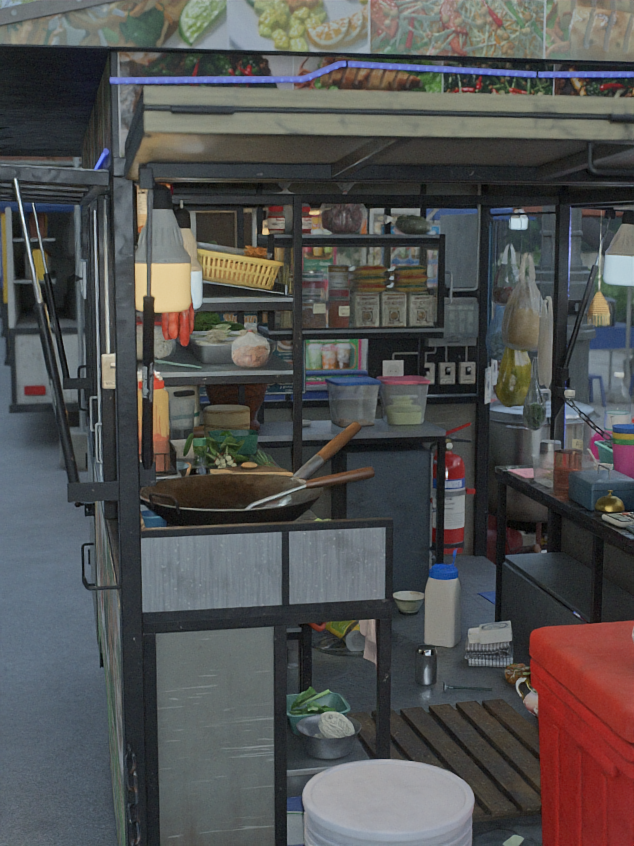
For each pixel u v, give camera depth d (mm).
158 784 2532
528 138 1851
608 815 2201
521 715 3554
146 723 2508
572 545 4374
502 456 5473
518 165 2355
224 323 4139
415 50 2350
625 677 2226
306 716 2764
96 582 4211
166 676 2507
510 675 3800
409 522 4616
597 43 2417
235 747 2556
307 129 1784
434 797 2269
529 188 4648
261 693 2551
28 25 2209
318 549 2528
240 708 2547
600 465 3764
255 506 2931
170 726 2523
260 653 2539
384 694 2600
